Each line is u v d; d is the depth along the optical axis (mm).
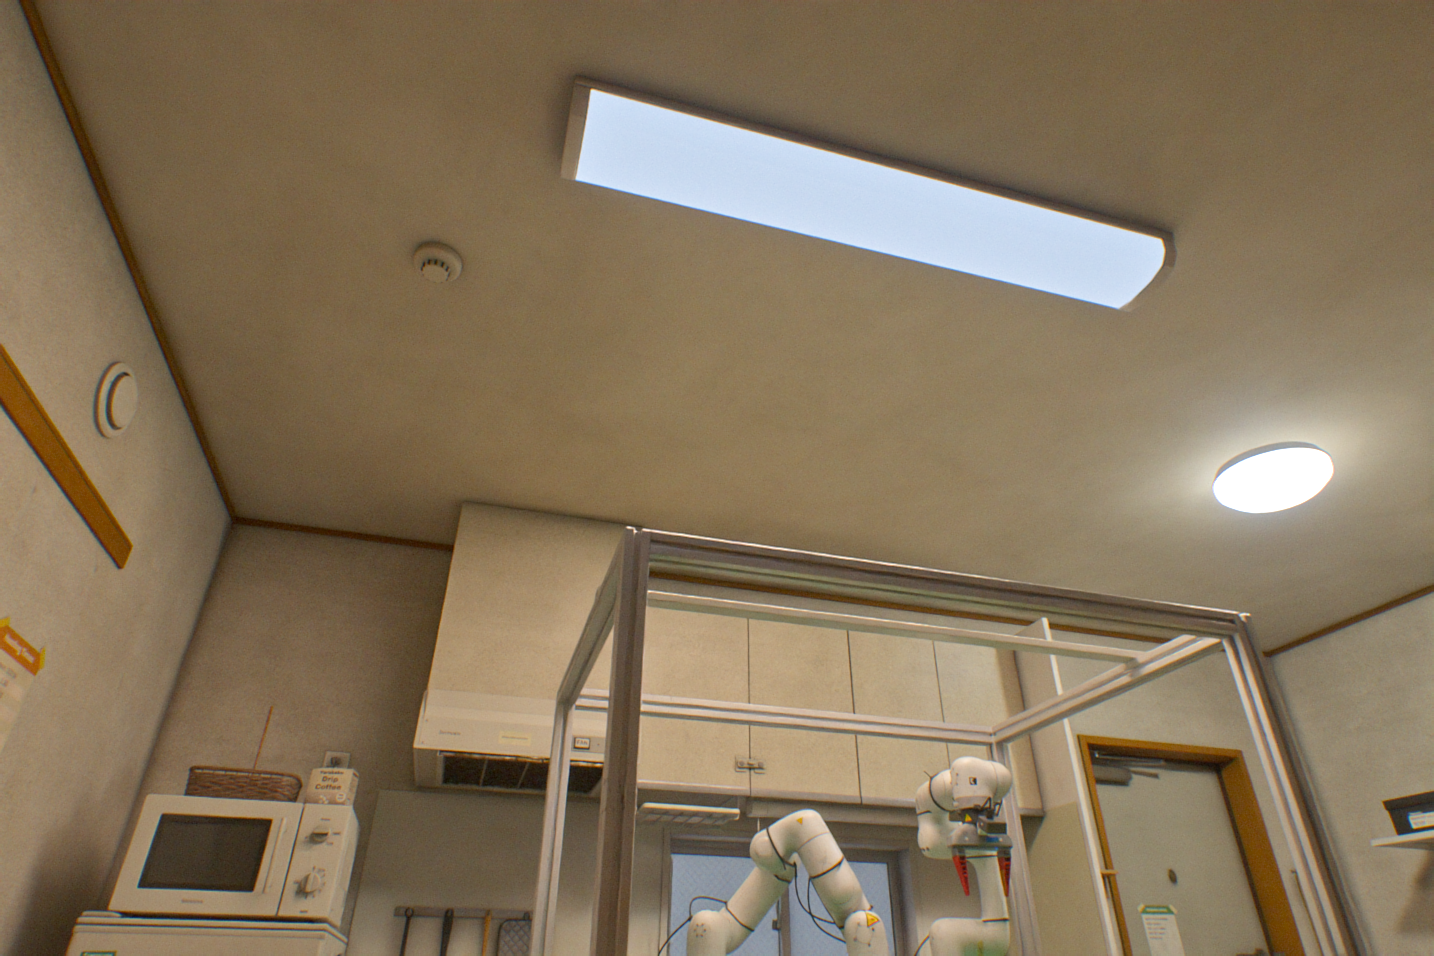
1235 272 1857
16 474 1552
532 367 2159
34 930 1903
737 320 2002
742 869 2862
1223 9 1366
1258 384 2191
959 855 1699
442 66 1462
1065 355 2100
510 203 1713
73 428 1726
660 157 1514
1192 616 1506
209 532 2633
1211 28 1393
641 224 1756
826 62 1449
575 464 2550
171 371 2150
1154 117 1533
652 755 2497
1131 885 3227
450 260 1815
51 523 1700
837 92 1497
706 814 2499
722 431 2395
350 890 2413
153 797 1914
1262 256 1816
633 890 2617
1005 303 1945
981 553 3032
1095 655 1727
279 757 2531
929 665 2919
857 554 3048
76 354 1692
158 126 1568
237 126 1566
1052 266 1729
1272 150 1590
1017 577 3201
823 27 1397
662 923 2589
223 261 1856
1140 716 3488
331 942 1965
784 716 2050
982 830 1704
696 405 2291
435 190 1687
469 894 2488
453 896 2474
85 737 2004
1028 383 2196
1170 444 2430
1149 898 3221
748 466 2551
